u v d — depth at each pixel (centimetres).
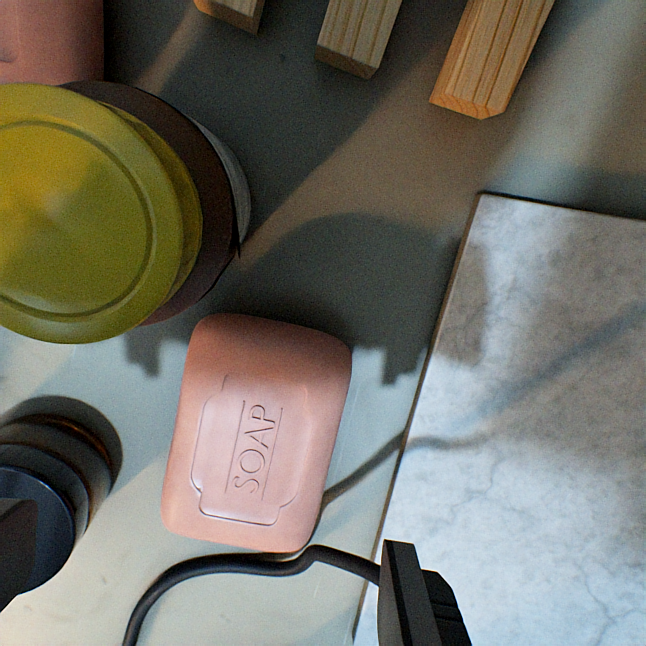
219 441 19.6
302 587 24.6
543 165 19.6
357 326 21.2
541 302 20.3
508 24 16.5
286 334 19.1
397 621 10.1
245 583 24.5
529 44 16.7
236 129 19.2
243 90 18.9
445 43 18.5
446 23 18.4
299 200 19.9
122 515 23.5
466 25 17.1
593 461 22.1
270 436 19.6
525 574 23.5
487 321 20.5
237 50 18.5
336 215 20.0
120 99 11.3
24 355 21.5
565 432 21.7
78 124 8.9
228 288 20.8
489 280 20.0
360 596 24.7
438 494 22.5
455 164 19.5
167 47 18.5
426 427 21.7
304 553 21.4
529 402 21.4
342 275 20.6
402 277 20.7
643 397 21.3
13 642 25.2
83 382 21.8
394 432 22.5
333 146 19.3
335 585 24.6
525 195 19.9
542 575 23.5
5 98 8.8
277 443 19.6
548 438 21.8
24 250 9.4
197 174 11.6
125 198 9.2
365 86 18.8
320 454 20.0
